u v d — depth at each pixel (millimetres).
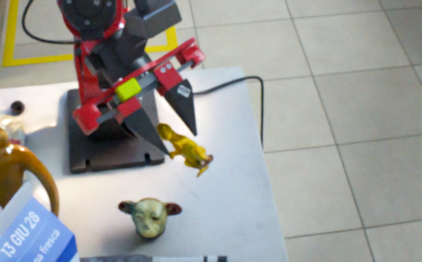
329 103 2604
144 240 1089
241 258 1045
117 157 1206
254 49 2870
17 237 676
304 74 2732
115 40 995
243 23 3004
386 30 2876
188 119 994
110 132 1229
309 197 2296
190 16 3070
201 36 2963
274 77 2737
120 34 997
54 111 1320
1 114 1324
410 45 2793
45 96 1353
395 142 2426
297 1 3077
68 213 1143
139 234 1082
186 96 994
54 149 1250
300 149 2457
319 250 2140
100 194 1165
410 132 2451
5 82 2872
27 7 1134
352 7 3011
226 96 1304
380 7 2993
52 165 1223
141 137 984
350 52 2799
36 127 1294
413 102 2557
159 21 883
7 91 1374
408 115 2512
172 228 1100
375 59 2753
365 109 2560
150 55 2906
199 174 982
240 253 1052
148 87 1011
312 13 3006
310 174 2367
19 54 2994
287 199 2301
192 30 2999
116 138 1235
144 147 1217
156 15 881
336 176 2347
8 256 663
